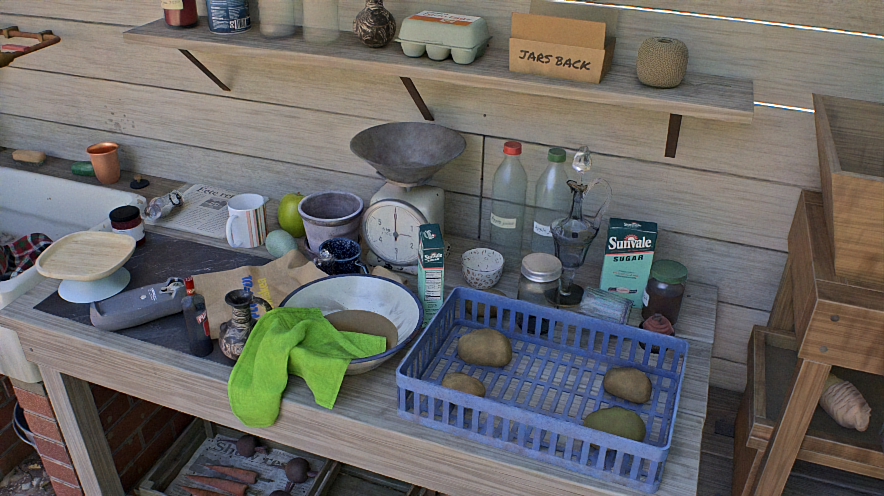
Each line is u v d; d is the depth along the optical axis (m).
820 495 1.368
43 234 1.949
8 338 1.489
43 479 2.130
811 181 1.345
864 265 1.015
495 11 1.402
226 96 1.734
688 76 1.301
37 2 1.787
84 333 1.348
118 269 1.479
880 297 1.001
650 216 1.496
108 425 1.785
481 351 1.247
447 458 1.136
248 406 1.216
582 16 1.308
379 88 1.570
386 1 1.469
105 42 1.771
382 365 1.286
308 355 1.172
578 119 1.448
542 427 1.067
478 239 1.675
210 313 1.393
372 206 1.467
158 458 2.016
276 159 1.764
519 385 1.242
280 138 1.729
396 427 1.158
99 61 1.807
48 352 1.404
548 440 1.138
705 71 1.319
